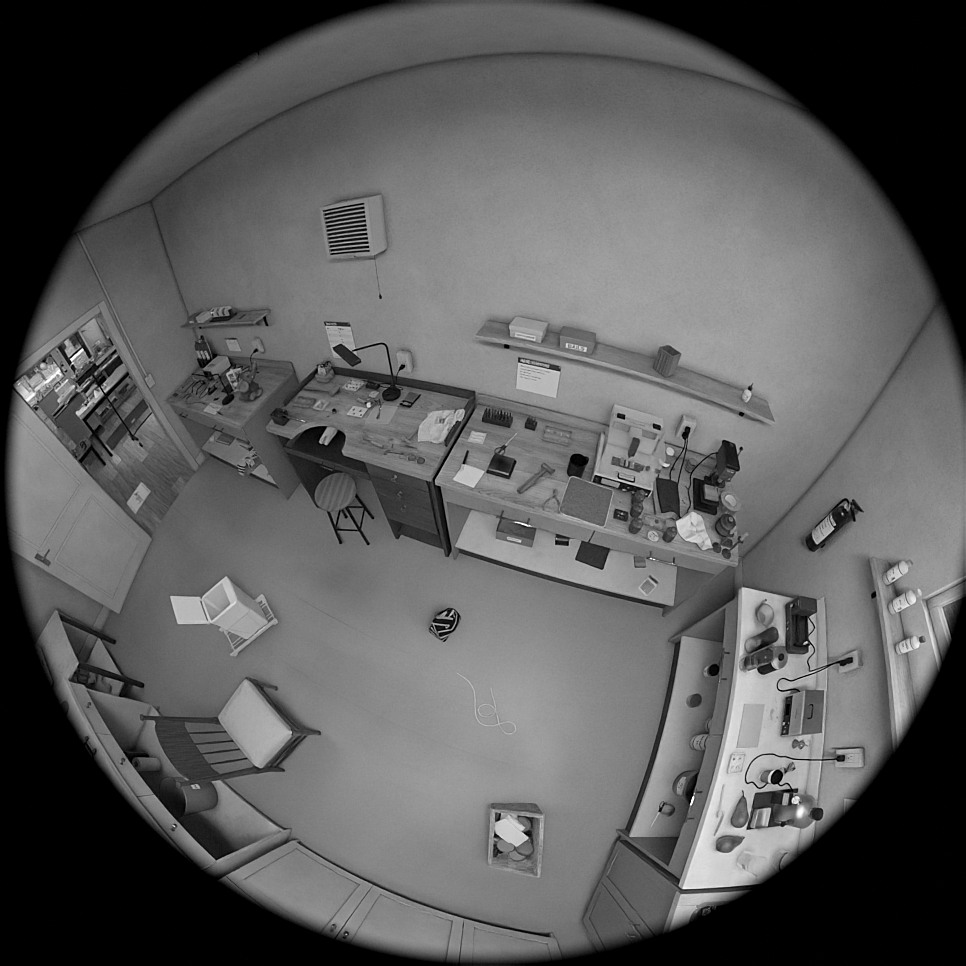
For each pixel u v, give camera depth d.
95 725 0.622
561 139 0.813
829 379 1.032
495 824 1.173
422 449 1.753
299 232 1.388
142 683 1.390
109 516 1.690
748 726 0.868
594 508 1.565
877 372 0.834
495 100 0.726
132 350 1.660
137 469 2.839
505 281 1.395
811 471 1.425
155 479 2.745
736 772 0.740
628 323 1.350
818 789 0.533
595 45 0.416
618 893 0.695
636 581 2.077
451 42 0.451
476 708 1.749
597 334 1.449
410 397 1.981
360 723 1.634
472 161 0.975
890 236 0.441
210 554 2.261
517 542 2.239
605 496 1.606
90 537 1.457
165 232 1.413
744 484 1.724
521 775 1.471
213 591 1.656
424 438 1.799
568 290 1.335
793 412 1.262
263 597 2.058
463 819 1.271
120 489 2.625
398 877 0.947
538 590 2.241
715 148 0.614
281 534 2.438
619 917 0.560
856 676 0.679
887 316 0.646
